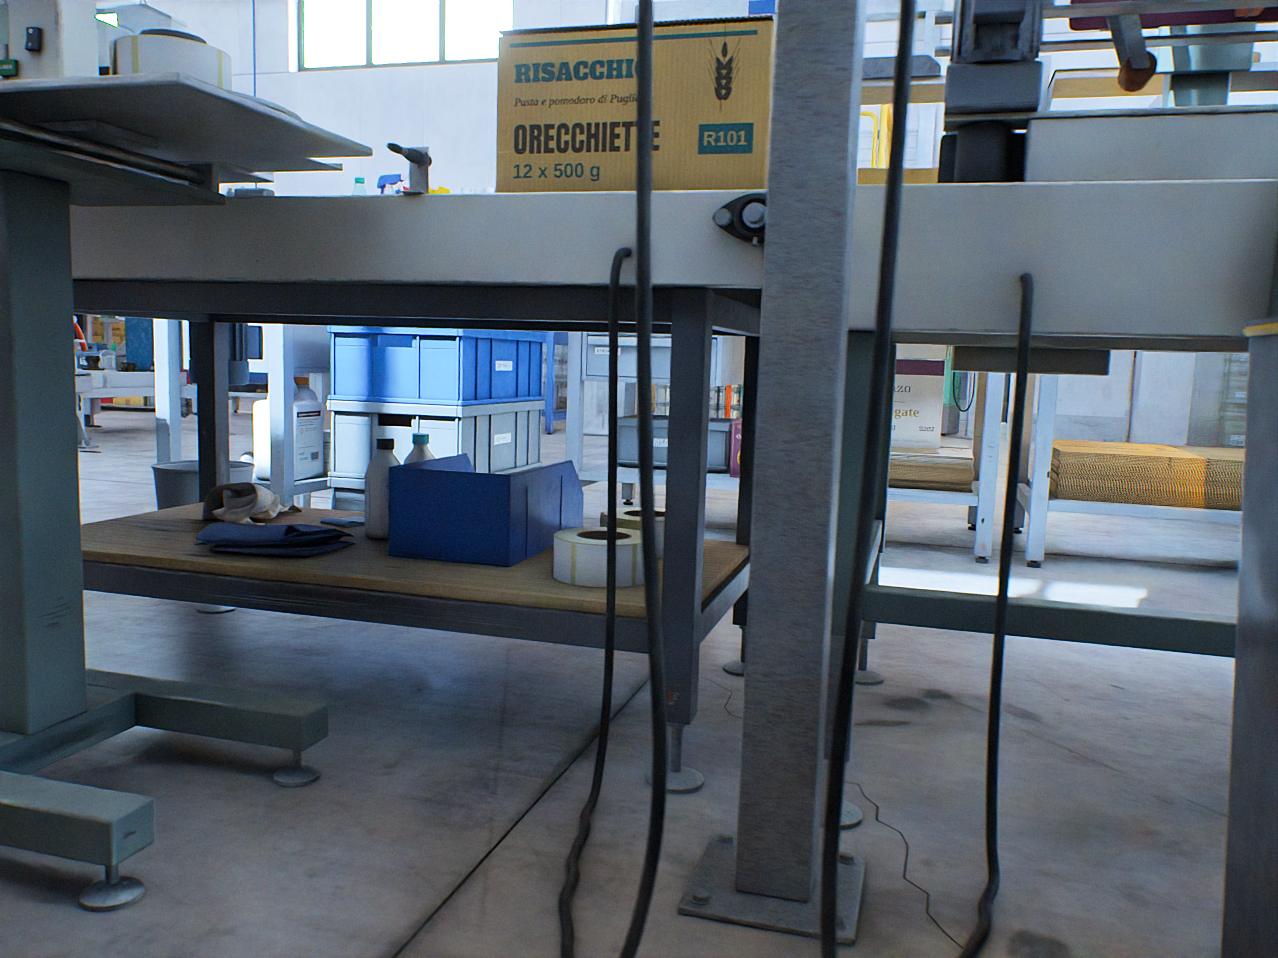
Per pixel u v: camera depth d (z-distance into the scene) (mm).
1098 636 1165
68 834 1018
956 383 8634
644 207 763
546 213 1302
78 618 1268
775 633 1043
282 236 1410
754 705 1058
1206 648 1136
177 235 1456
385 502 1771
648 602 803
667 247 1263
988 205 1125
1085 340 1718
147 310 1517
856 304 1175
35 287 1177
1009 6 1152
